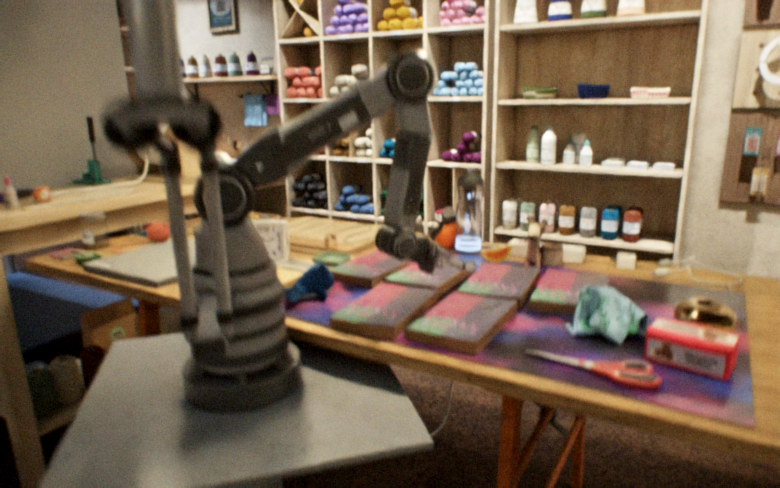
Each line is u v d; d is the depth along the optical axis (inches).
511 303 43.30
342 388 38.09
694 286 49.43
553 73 114.96
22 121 78.85
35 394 67.62
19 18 77.10
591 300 40.28
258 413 35.21
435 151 124.63
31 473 65.84
